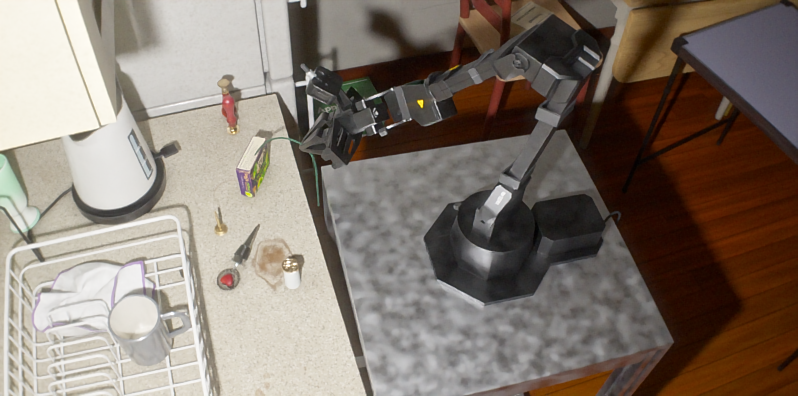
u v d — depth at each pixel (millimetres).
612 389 1209
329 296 1126
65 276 1094
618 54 2118
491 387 988
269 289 1131
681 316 2134
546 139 881
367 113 1055
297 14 2348
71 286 1077
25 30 592
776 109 1759
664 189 2479
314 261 1169
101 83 669
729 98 1819
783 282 2216
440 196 1216
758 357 2033
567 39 800
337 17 2408
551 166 1266
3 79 623
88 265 1097
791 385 1965
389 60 2635
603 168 2538
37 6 578
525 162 925
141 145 1177
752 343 2066
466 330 1048
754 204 2441
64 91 659
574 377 1044
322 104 2534
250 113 1392
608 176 2513
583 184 1240
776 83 1832
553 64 766
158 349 984
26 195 1245
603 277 1112
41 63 625
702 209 2421
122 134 1112
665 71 2237
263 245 1187
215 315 1097
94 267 1081
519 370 1006
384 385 988
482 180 1241
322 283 1141
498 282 1094
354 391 1021
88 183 1142
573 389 1976
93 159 1100
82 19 607
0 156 1122
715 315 2135
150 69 1336
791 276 2232
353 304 1076
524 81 2837
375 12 2439
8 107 650
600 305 1078
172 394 985
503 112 2715
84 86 664
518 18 2252
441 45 2652
